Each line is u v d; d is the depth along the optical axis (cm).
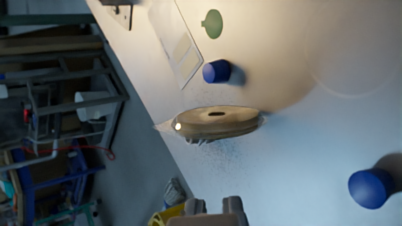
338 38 34.4
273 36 41.0
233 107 45.9
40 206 492.1
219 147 53.9
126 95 298.1
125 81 300.1
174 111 63.3
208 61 52.2
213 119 39.9
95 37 322.9
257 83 44.6
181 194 254.7
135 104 292.1
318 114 37.9
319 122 38.0
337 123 36.2
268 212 47.5
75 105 272.0
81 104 274.7
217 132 37.7
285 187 44.0
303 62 38.3
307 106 38.9
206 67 48.4
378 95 32.2
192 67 55.6
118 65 305.8
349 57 33.8
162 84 65.1
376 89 32.2
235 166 51.5
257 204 49.1
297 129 40.7
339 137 36.4
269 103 43.5
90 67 341.1
